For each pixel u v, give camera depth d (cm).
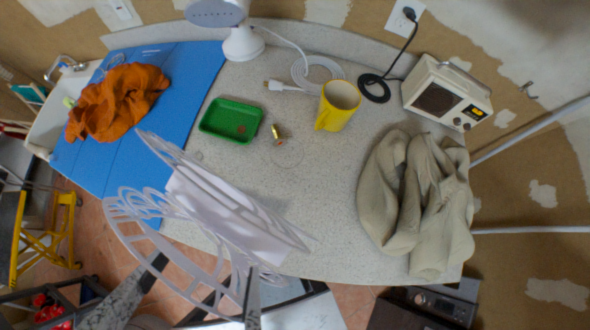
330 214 38.5
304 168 41.1
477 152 69.8
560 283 21.1
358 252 36.3
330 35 43.6
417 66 37.9
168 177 38.5
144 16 41.1
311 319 34.9
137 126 42.0
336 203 39.2
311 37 45.8
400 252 32.0
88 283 86.3
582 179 21.5
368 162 39.3
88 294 83.2
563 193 26.8
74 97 70.5
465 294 54.9
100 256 106.9
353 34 41.2
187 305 103.8
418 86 37.6
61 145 40.0
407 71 46.1
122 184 37.5
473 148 68.5
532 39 17.8
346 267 35.4
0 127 43.6
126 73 34.4
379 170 36.8
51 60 57.9
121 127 39.0
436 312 64.6
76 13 33.3
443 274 33.9
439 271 30.0
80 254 104.3
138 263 109.7
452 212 30.3
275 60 49.6
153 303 101.1
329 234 37.4
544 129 34.5
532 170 40.2
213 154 41.5
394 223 31.7
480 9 20.0
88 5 31.6
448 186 30.8
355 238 37.2
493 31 22.2
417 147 35.9
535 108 30.9
